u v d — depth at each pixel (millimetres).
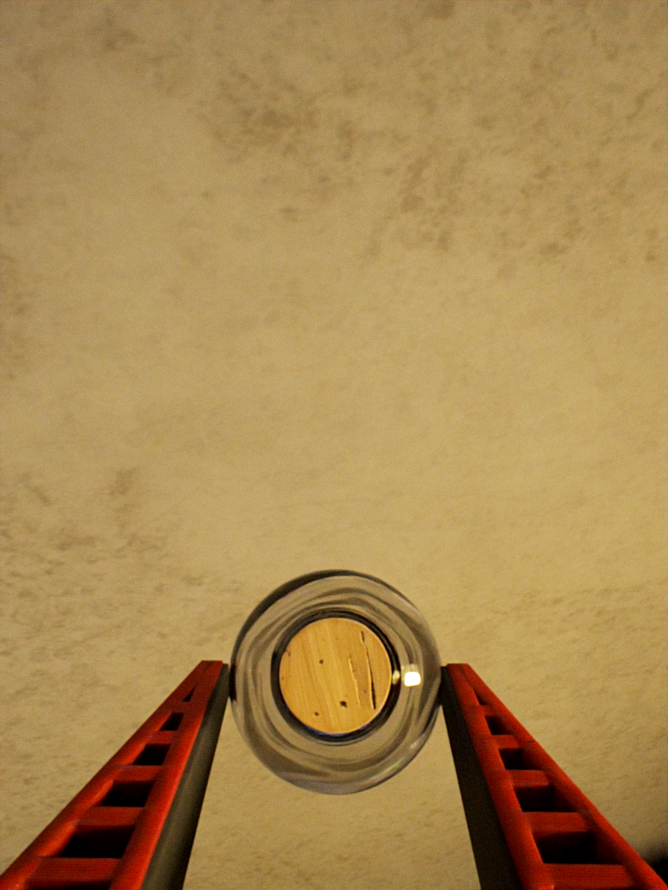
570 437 291
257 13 185
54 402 233
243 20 185
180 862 94
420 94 205
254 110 198
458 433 277
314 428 261
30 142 190
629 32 208
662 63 215
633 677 404
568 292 253
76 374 229
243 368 241
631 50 211
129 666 310
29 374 226
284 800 396
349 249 226
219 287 224
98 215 204
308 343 241
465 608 338
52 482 250
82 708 318
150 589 288
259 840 414
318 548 295
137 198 204
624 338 269
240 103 196
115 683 314
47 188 197
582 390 279
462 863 490
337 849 441
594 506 318
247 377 244
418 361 255
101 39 181
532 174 225
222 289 224
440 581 323
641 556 345
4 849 365
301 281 228
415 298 241
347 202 217
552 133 219
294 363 244
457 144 215
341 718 100
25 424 235
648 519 331
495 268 241
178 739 107
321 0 186
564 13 201
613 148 226
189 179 204
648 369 280
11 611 278
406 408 265
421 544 307
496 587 334
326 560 300
